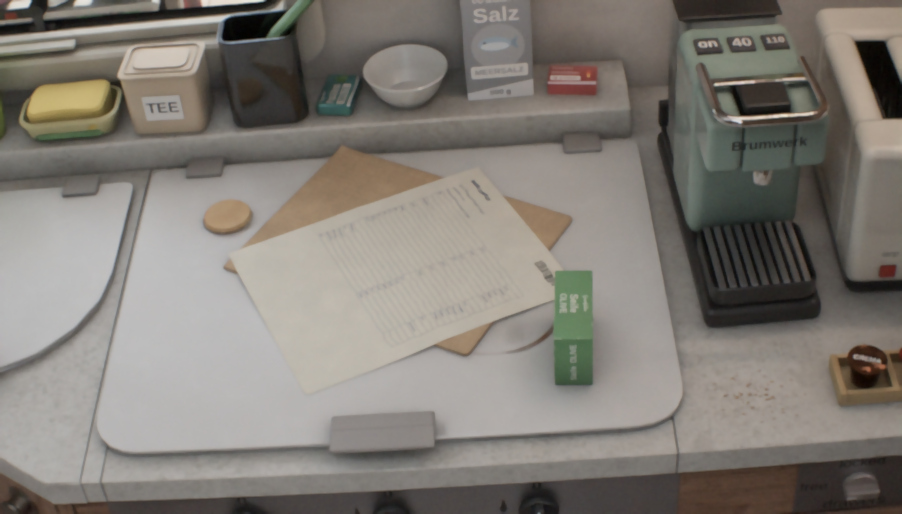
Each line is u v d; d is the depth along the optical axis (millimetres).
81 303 1371
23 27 1587
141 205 1495
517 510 1242
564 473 1201
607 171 1466
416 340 1295
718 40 1280
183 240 1432
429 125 1507
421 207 1438
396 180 1475
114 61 1537
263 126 1517
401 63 1551
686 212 1350
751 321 1286
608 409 1218
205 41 1534
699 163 1297
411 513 1243
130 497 1219
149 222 1458
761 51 1267
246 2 1576
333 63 1569
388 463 1201
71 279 1399
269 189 1485
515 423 1214
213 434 1229
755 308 1280
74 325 1347
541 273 1351
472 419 1221
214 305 1355
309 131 1510
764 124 1166
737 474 1216
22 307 1373
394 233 1410
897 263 1276
